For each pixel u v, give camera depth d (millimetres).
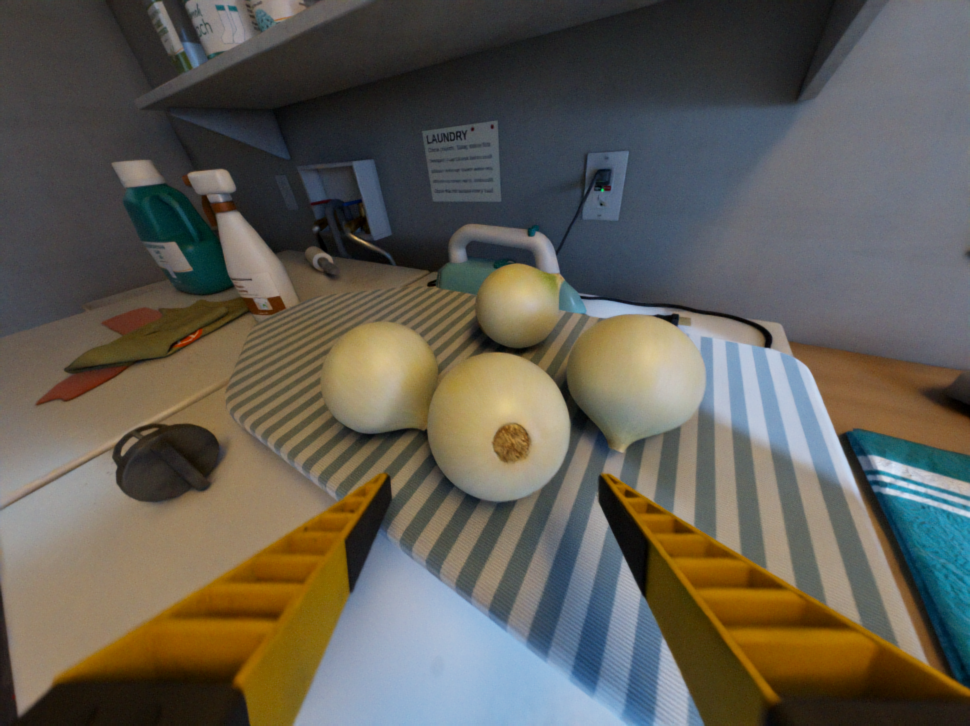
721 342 294
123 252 1245
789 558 148
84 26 1054
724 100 432
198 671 66
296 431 246
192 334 560
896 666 57
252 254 523
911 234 405
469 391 151
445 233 812
